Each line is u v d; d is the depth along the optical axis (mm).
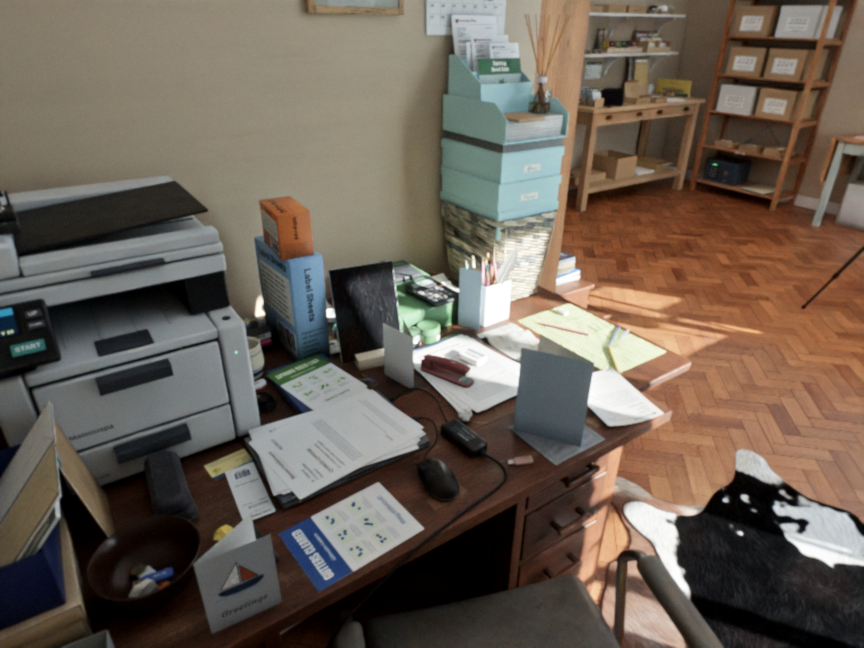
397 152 1827
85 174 1374
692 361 3024
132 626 860
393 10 1617
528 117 1632
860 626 1695
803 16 4880
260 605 877
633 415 1334
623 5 5209
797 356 3084
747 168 5831
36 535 737
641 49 5607
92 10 1261
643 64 5734
